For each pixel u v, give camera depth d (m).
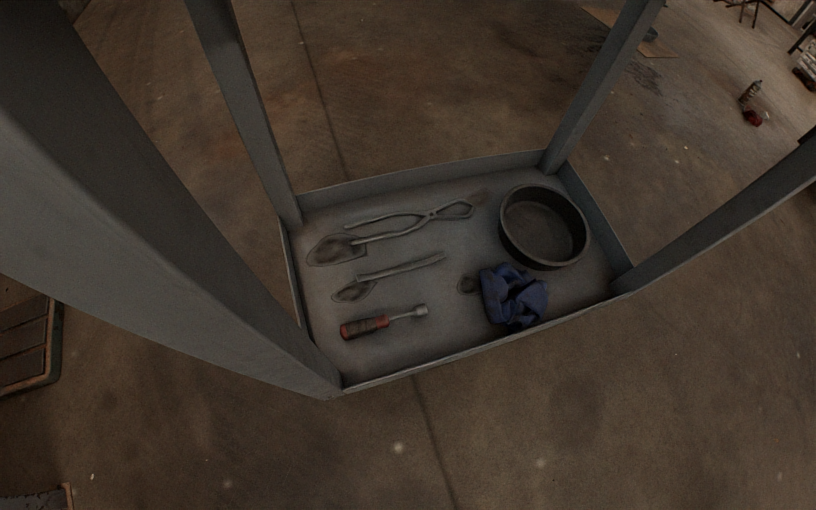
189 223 0.106
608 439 0.682
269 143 0.454
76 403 0.639
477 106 1.064
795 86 1.843
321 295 0.627
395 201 0.715
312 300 0.623
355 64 1.130
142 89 1.074
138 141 0.077
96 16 1.445
